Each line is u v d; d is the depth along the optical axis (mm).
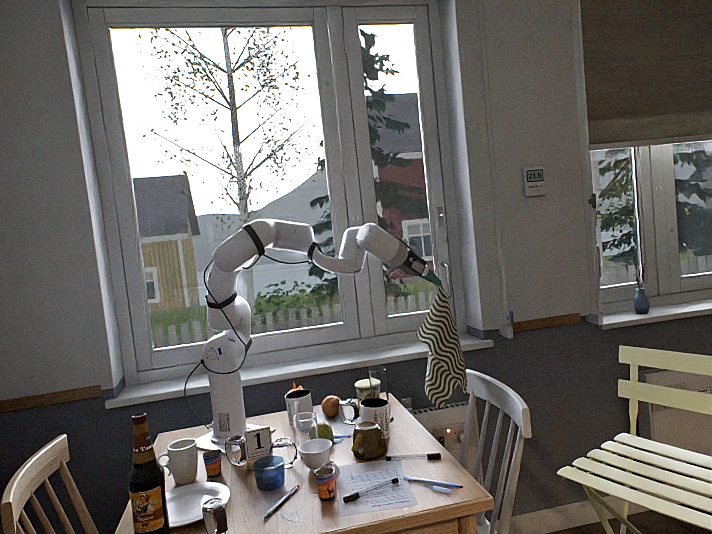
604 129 2185
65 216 1809
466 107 2098
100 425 1858
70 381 1833
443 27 2194
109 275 1969
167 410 1903
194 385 1917
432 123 2235
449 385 1587
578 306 2239
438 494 1171
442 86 2233
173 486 1350
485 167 2126
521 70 2142
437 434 2017
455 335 1604
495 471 2187
